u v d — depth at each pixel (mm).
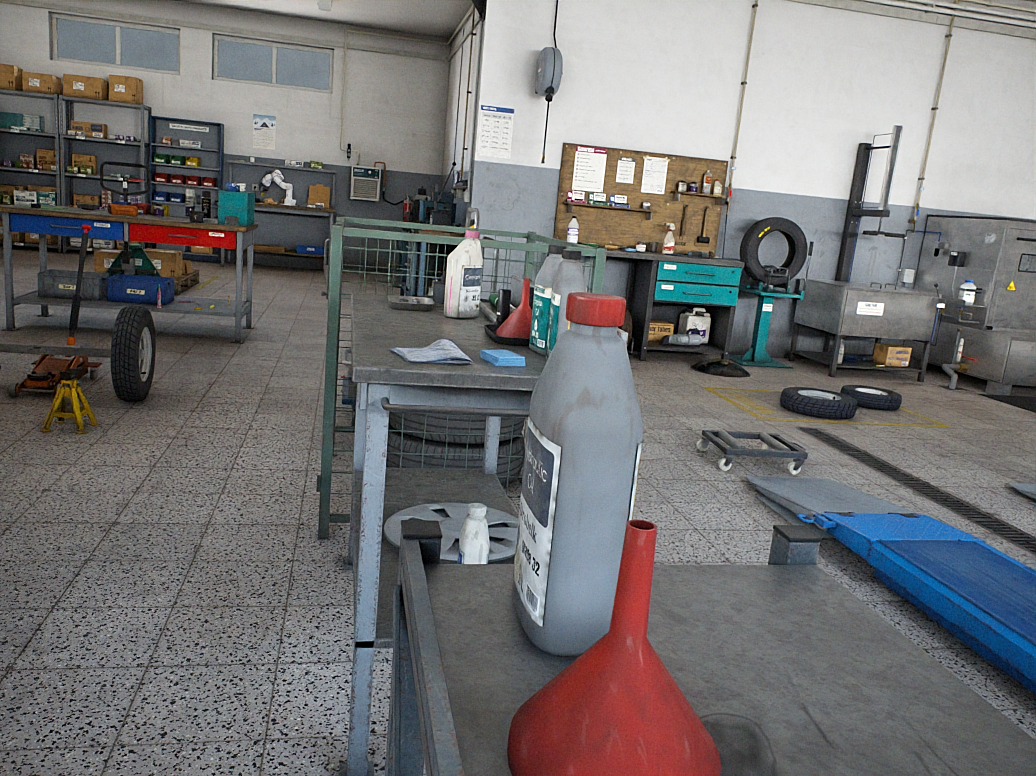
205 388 4706
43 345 4169
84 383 4567
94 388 4483
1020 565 2831
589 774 392
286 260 12078
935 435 5259
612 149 7100
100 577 2427
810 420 5348
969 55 7574
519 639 554
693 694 509
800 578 695
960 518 3690
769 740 470
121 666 2003
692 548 3060
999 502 3980
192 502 3047
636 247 7158
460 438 3370
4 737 1721
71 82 10669
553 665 526
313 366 5552
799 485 3795
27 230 5678
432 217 7584
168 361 5294
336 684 2011
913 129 7631
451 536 2089
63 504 2921
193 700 1899
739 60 7172
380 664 2114
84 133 10859
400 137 12003
